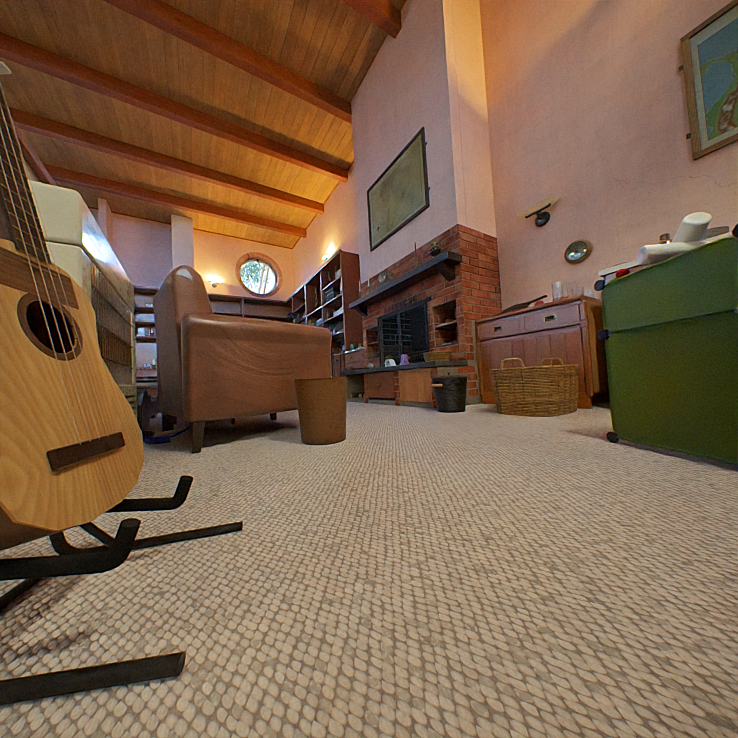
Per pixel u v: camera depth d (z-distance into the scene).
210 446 1.280
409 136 3.030
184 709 0.232
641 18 1.891
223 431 1.700
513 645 0.272
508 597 0.330
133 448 0.454
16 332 0.315
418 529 0.488
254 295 7.728
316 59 3.521
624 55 1.969
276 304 7.917
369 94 3.661
